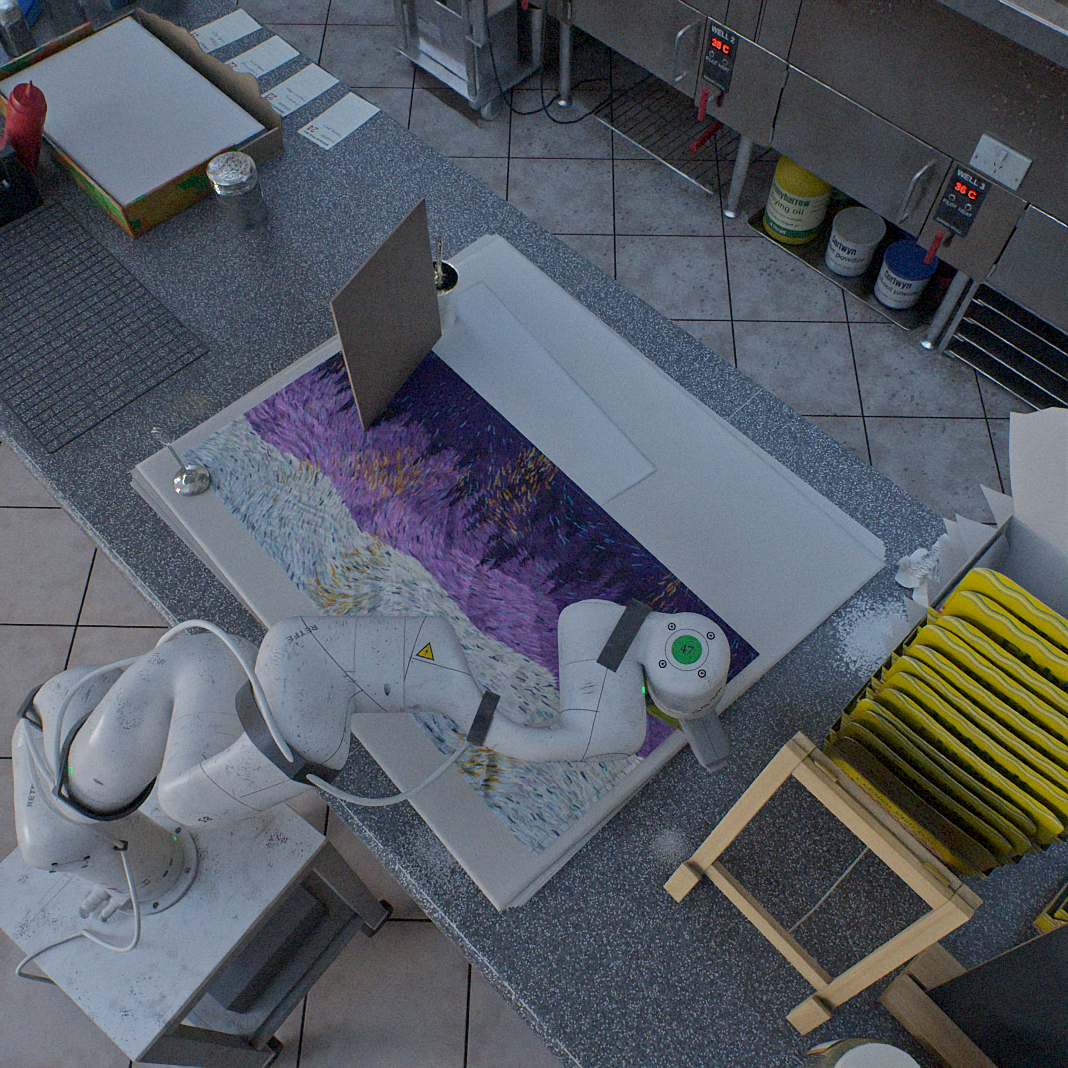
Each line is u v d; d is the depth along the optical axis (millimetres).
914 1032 1051
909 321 2654
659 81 3114
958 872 1132
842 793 882
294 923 1646
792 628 1276
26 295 1533
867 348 2615
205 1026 1677
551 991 1084
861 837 880
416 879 1140
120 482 1392
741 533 1342
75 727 980
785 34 2261
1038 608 690
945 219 2262
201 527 1349
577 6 2678
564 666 886
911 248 2608
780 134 2454
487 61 2896
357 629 857
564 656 888
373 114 1743
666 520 1351
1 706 2161
